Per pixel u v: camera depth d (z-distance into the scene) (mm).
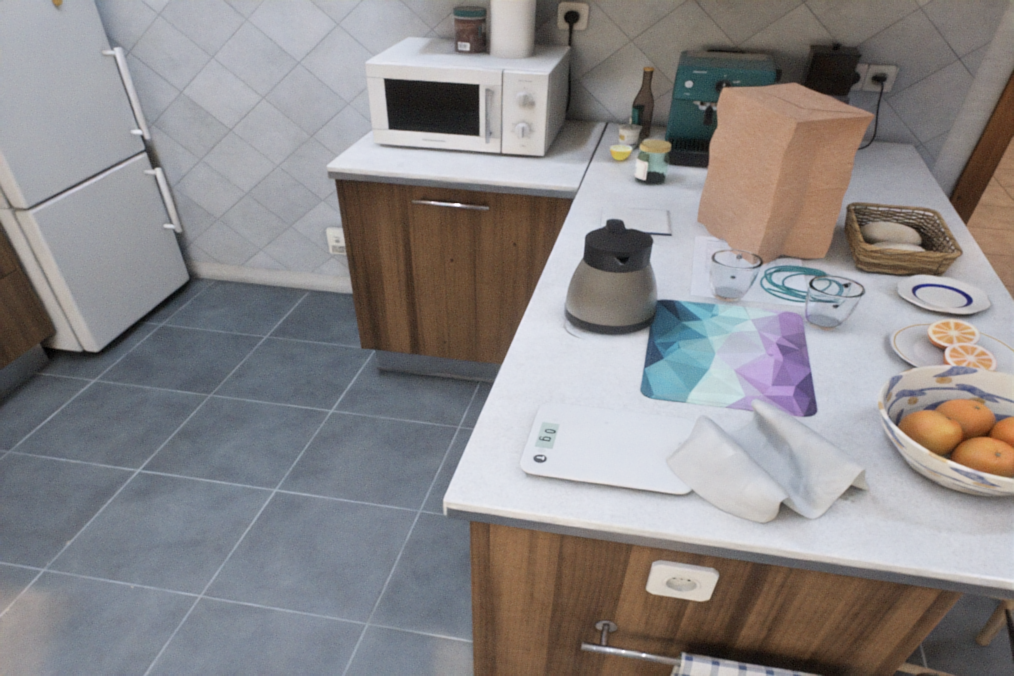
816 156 1429
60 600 1817
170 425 2370
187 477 2177
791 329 1352
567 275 1513
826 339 1331
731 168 1556
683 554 992
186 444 2296
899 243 1572
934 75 2118
